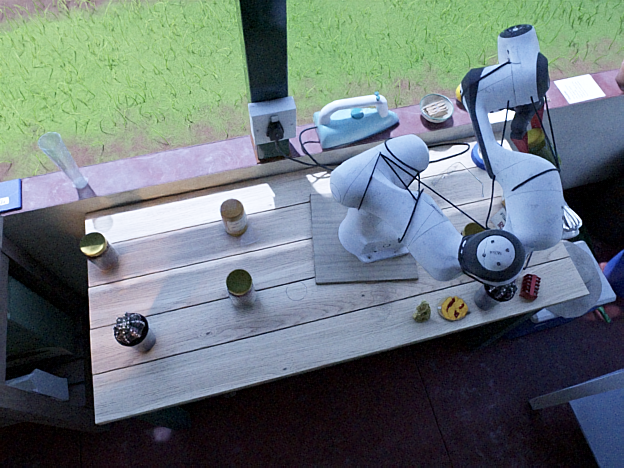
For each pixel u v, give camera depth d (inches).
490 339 72.49
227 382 46.90
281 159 56.45
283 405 74.93
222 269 52.52
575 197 93.81
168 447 71.51
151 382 46.64
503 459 72.16
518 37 38.54
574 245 74.48
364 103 53.93
